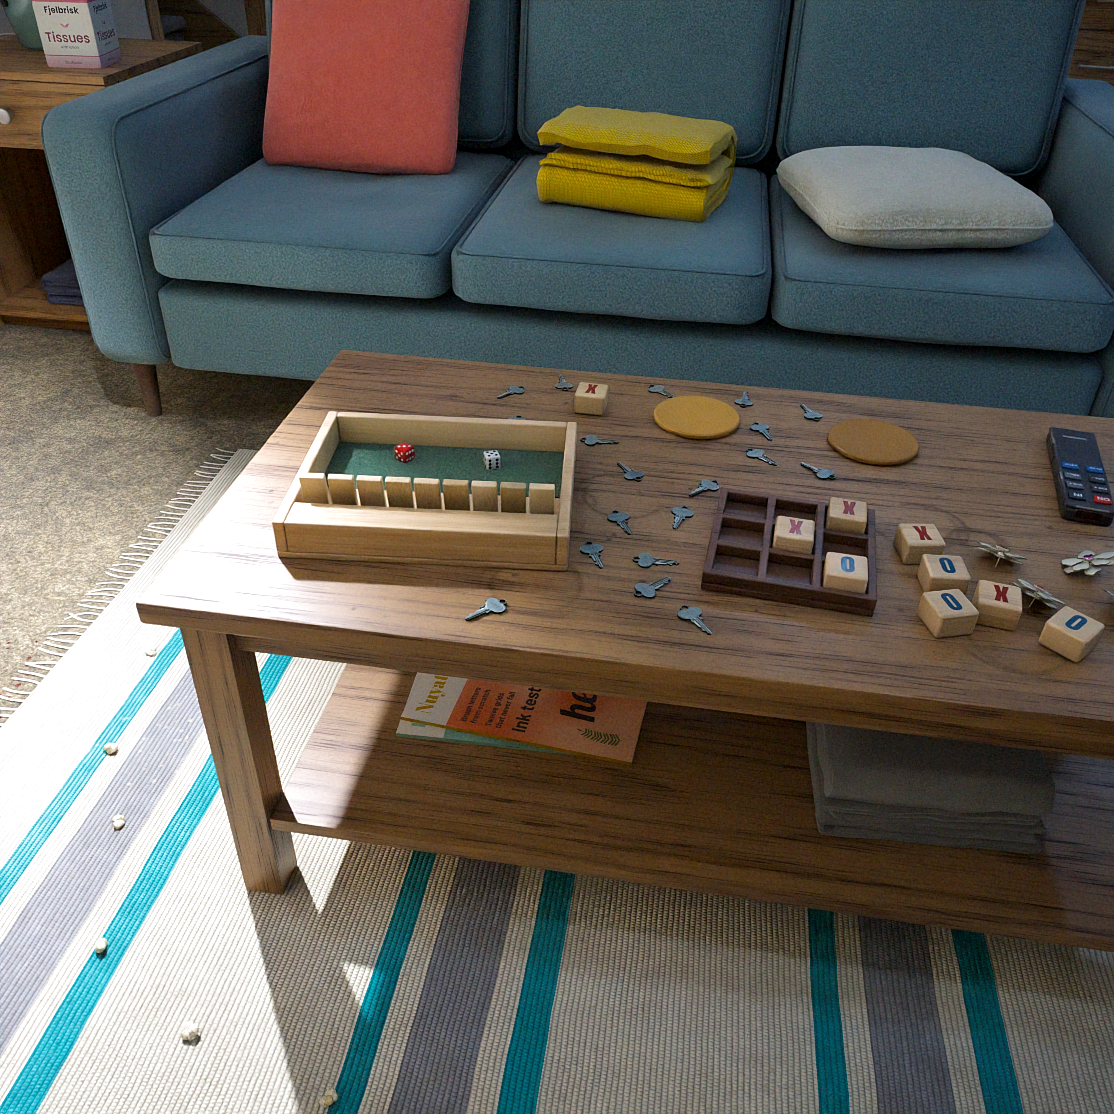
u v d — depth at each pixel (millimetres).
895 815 1032
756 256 1683
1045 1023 1029
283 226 1763
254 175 1980
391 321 1804
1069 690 807
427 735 1155
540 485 926
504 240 1708
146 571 1622
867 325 1643
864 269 1632
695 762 1137
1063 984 1066
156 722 1348
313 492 943
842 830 1049
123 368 2244
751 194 1960
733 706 879
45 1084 956
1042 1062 996
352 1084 963
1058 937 971
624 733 1158
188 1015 1015
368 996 1036
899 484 1064
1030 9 1895
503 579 910
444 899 1133
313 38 1972
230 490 1023
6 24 2529
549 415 1173
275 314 1832
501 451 1085
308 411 1167
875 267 1639
